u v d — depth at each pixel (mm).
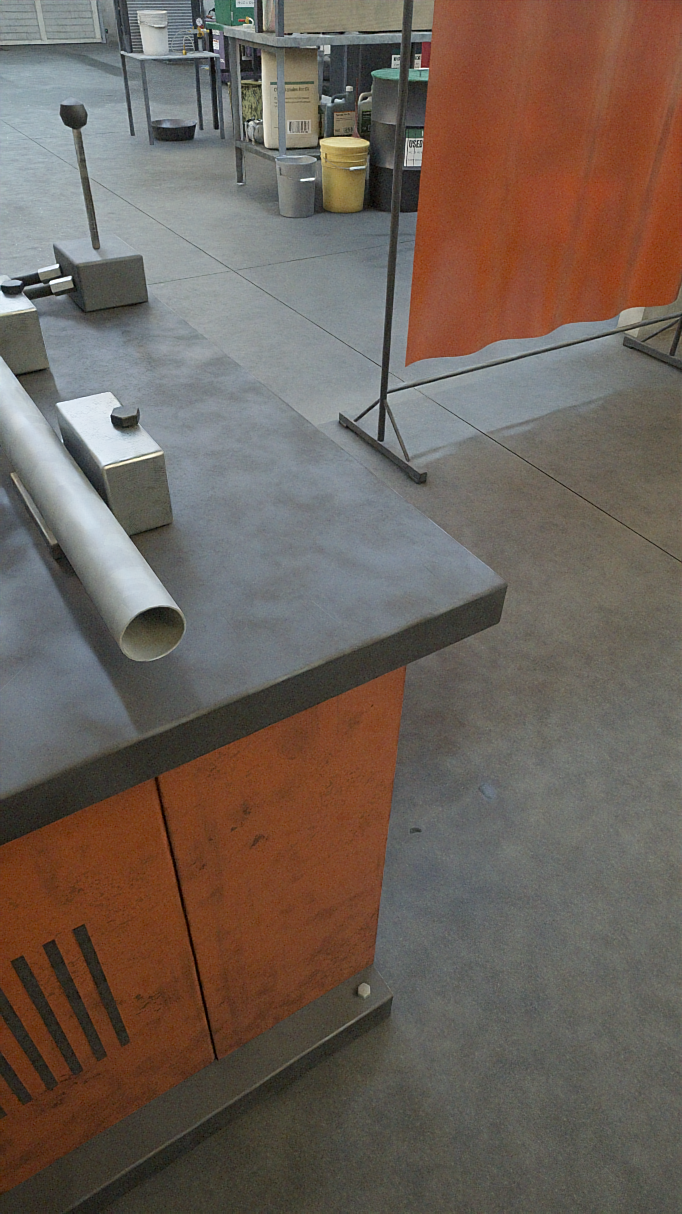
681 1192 1113
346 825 951
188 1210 1083
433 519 2392
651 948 1383
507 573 2196
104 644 615
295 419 910
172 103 8086
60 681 584
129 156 6133
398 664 666
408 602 664
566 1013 1295
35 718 556
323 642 623
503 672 1898
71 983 819
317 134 5186
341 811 924
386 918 1413
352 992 1234
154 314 1148
